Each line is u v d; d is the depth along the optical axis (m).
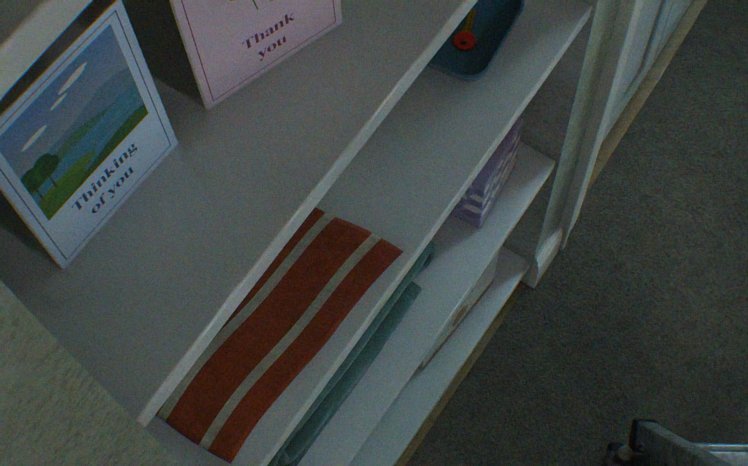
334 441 1.272
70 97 0.543
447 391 1.767
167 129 0.652
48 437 0.491
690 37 2.068
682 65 2.038
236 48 0.653
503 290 1.736
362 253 0.982
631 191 1.919
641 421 1.658
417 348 1.321
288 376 0.932
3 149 0.517
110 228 0.650
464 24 1.091
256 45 0.665
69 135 0.563
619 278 1.844
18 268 0.640
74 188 0.598
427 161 1.026
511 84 1.062
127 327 0.620
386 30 0.707
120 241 0.645
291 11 0.661
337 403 1.263
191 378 0.936
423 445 1.728
